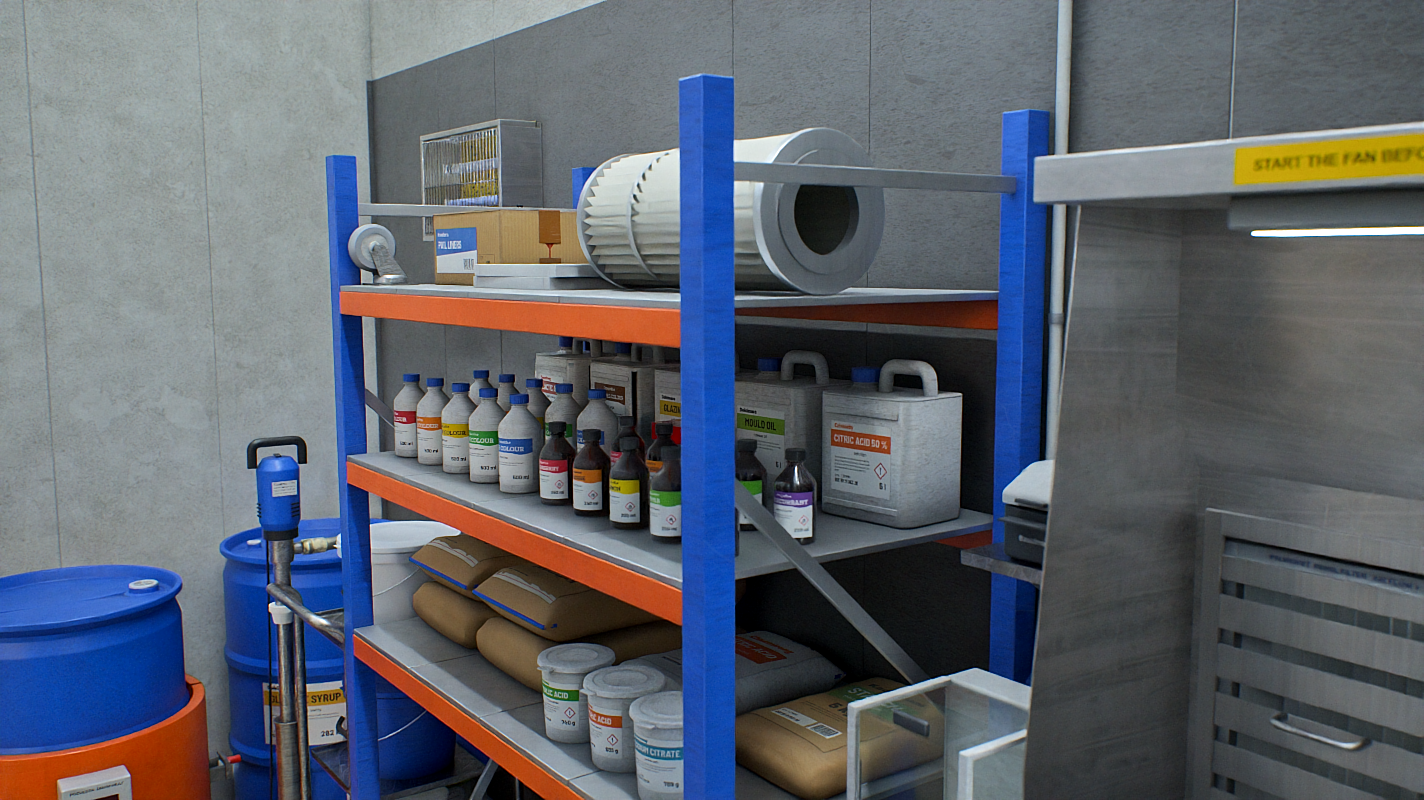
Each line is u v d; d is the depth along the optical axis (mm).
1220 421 1474
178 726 3105
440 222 2530
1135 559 1497
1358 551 1391
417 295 2192
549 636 2183
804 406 2015
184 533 3861
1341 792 1430
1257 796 1549
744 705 2083
